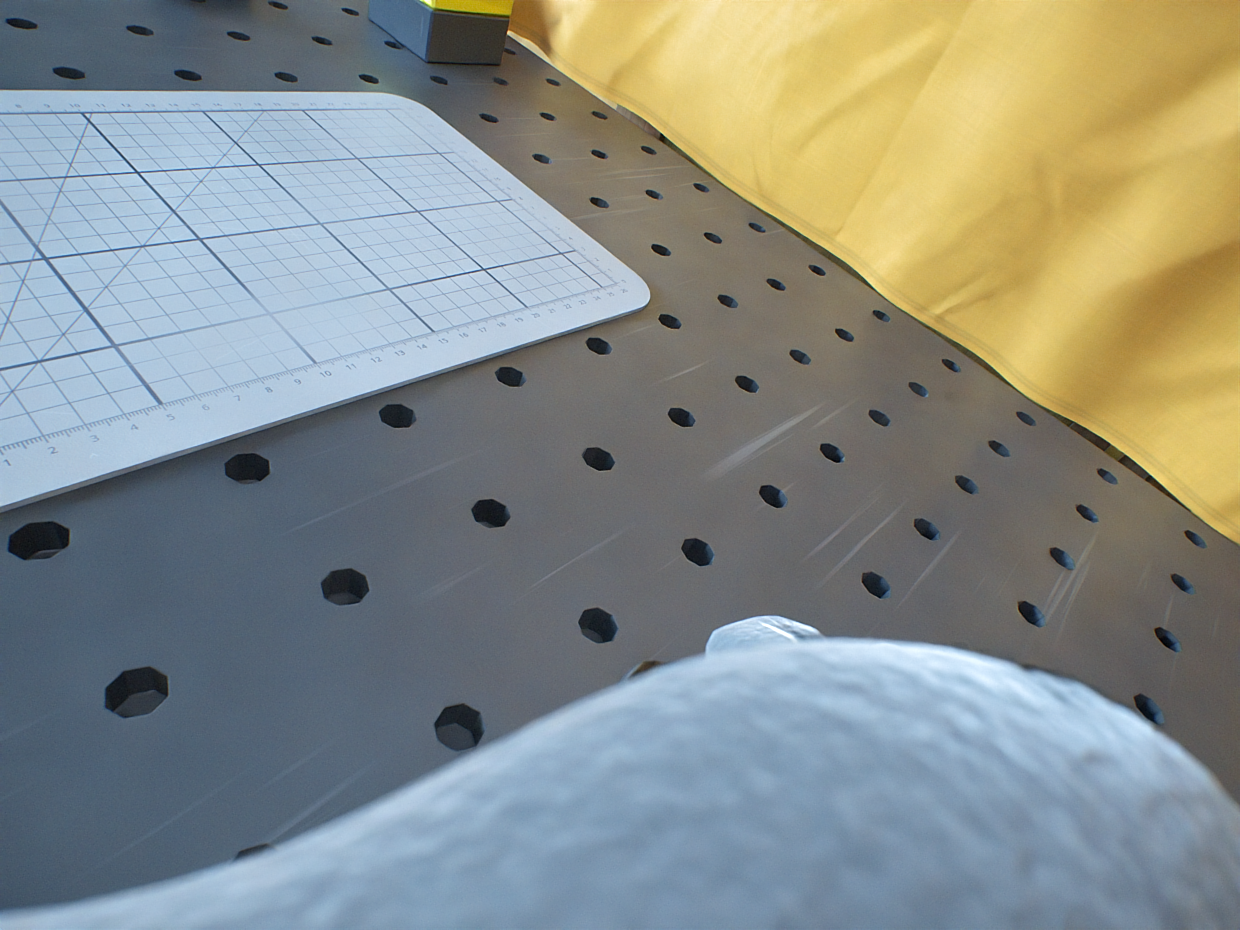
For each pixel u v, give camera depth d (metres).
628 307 0.346
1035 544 0.324
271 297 0.266
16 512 0.182
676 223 0.437
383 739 0.173
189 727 0.161
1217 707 0.287
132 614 0.174
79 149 0.290
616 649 0.213
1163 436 0.405
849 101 0.441
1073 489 0.371
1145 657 0.294
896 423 0.358
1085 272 0.395
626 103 0.553
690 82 0.510
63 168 0.278
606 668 0.207
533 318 0.313
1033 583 0.304
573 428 0.275
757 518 0.274
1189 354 0.385
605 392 0.297
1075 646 0.284
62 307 0.230
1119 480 0.395
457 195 0.366
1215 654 0.312
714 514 0.268
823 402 0.349
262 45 0.418
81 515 0.187
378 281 0.295
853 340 0.408
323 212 0.316
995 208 0.408
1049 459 0.385
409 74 0.460
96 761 0.151
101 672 0.163
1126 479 0.399
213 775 0.156
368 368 0.257
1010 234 0.410
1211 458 0.388
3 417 0.196
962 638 0.265
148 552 0.186
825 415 0.341
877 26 0.416
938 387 0.401
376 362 0.261
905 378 0.395
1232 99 0.335
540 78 0.537
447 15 0.470
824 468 0.311
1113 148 0.369
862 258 0.474
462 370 0.277
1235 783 0.260
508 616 0.208
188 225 0.279
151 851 0.144
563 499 0.248
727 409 0.318
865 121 0.441
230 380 0.232
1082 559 0.329
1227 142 0.339
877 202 0.457
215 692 0.168
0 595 0.167
